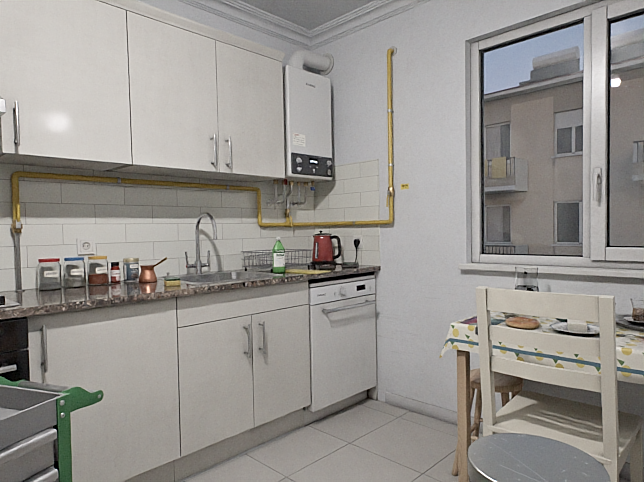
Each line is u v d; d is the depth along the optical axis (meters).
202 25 2.355
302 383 2.574
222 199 2.854
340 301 2.780
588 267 2.216
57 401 1.064
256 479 2.130
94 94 2.005
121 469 1.858
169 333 1.998
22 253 2.096
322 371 2.672
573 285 2.212
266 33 3.094
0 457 0.928
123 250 2.420
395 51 2.870
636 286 2.035
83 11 1.972
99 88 2.020
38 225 2.140
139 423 1.908
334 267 2.835
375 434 2.565
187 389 2.063
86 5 1.981
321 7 2.921
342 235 3.238
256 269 2.930
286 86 2.862
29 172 2.077
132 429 1.888
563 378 1.431
